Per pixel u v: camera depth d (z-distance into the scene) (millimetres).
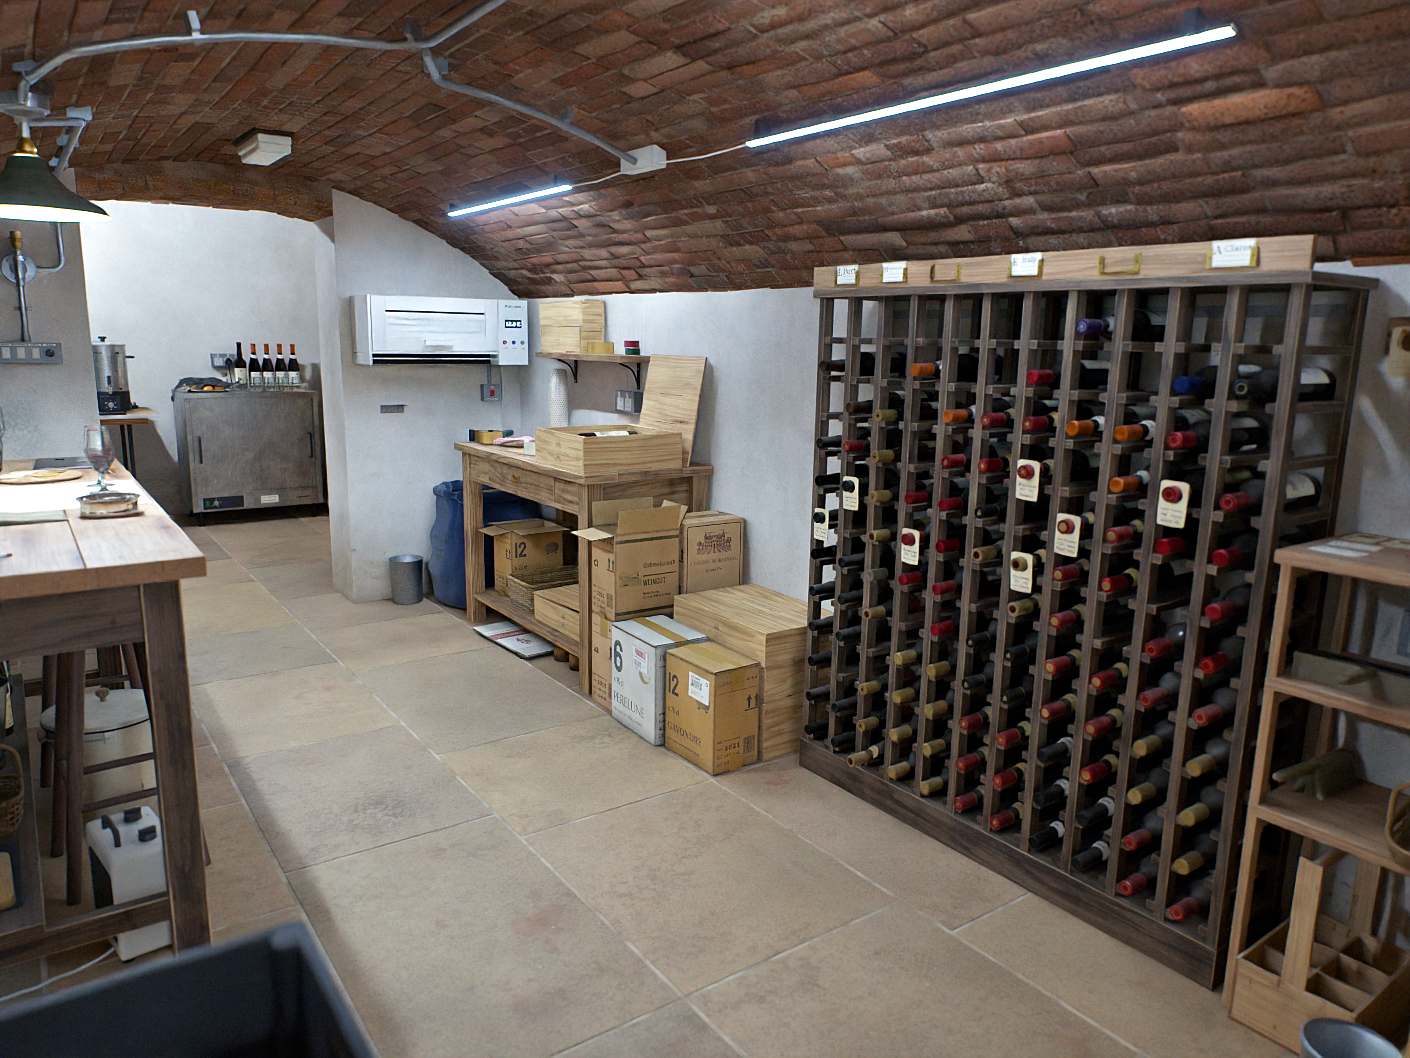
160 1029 744
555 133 2835
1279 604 1761
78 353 3828
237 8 1944
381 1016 1847
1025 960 2052
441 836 2510
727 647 3076
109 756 2503
